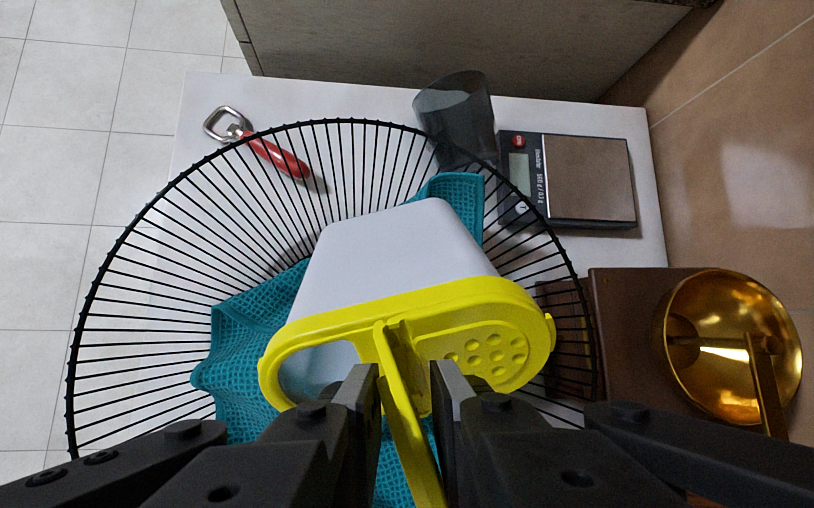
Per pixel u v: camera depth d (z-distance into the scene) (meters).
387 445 0.339
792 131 0.304
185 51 1.232
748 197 0.337
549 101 0.445
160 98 1.188
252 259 0.368
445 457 0.066
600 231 0.416
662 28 0.427
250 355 0.301
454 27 0.430
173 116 1.180
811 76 0.292
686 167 0.403
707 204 0.377
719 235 0.363
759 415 0.236
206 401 0.336
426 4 0.400
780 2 0.316
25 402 0.971
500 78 0.517
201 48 1.240
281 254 0.372
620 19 0.416
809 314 0.288
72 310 1.030
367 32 0.440
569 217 0.389
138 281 1.064
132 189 1.118
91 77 1.178
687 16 0.409
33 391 0.979
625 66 0.490
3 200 1.071
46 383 0.986
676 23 0.420
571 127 0.440
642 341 0.287
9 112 1.126
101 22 1.221
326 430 0.050
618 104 0.517
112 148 1.137
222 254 0.365
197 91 0.399
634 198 0.429
